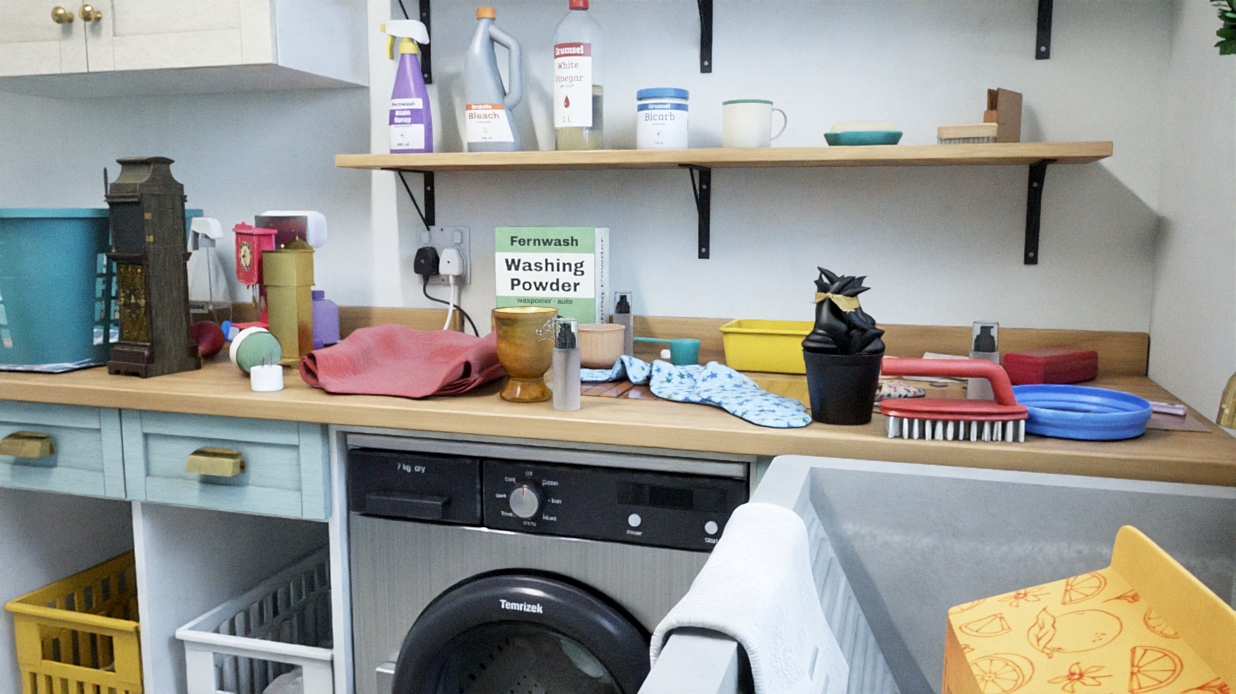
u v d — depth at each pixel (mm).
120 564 1886
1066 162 1544
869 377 1187
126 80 1863
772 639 704
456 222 1929
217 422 1421
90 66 1759
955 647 259
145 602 1530
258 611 1795
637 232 1824
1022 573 1030
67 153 2186
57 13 1725
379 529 1403
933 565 1056
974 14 1608
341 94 1967
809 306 1748
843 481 1073
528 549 1337
